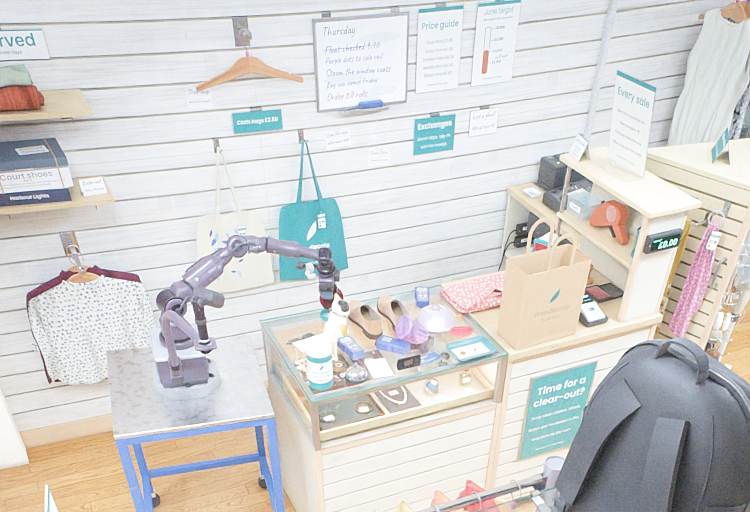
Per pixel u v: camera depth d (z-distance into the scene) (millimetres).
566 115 4041
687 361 1308
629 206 3217
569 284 2930
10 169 2949
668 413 1315
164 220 3501
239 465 3872
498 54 3675
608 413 1392
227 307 3866
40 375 3696
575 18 3743
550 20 3708
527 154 4064
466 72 3666
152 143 3297
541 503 1801
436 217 4055
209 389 2910
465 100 3744
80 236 3390
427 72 3581
